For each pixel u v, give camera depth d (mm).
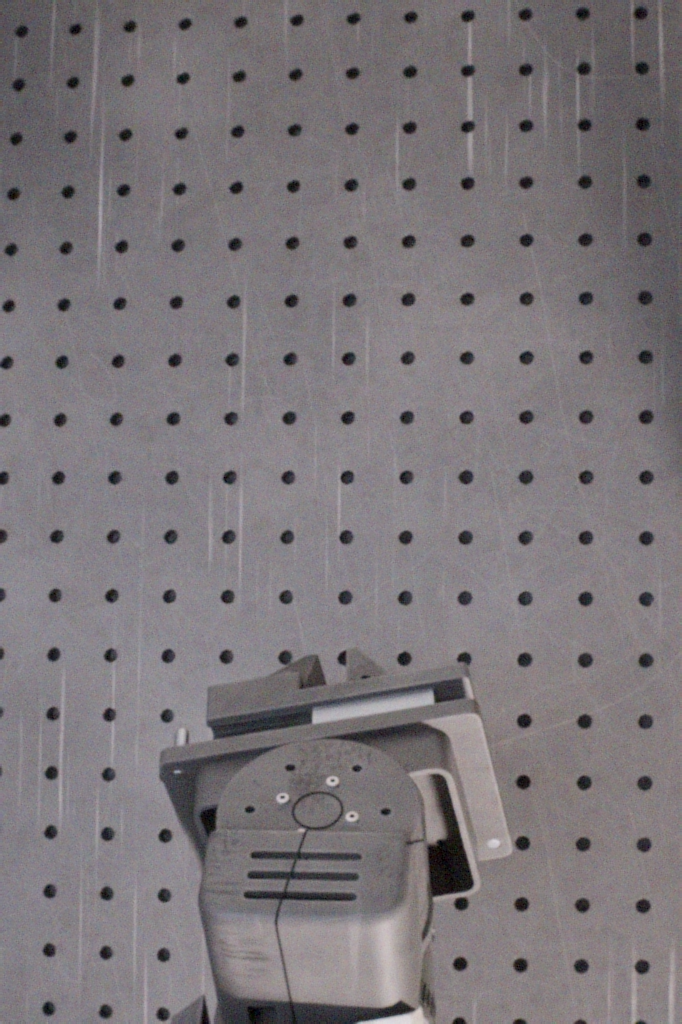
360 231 896
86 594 896
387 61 901
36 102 920
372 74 901
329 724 672
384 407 887
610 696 864
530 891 861
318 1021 566
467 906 875
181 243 915
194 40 913
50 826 898
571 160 887
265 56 908
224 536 898
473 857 679
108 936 882
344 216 897
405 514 882
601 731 863
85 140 915
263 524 889
